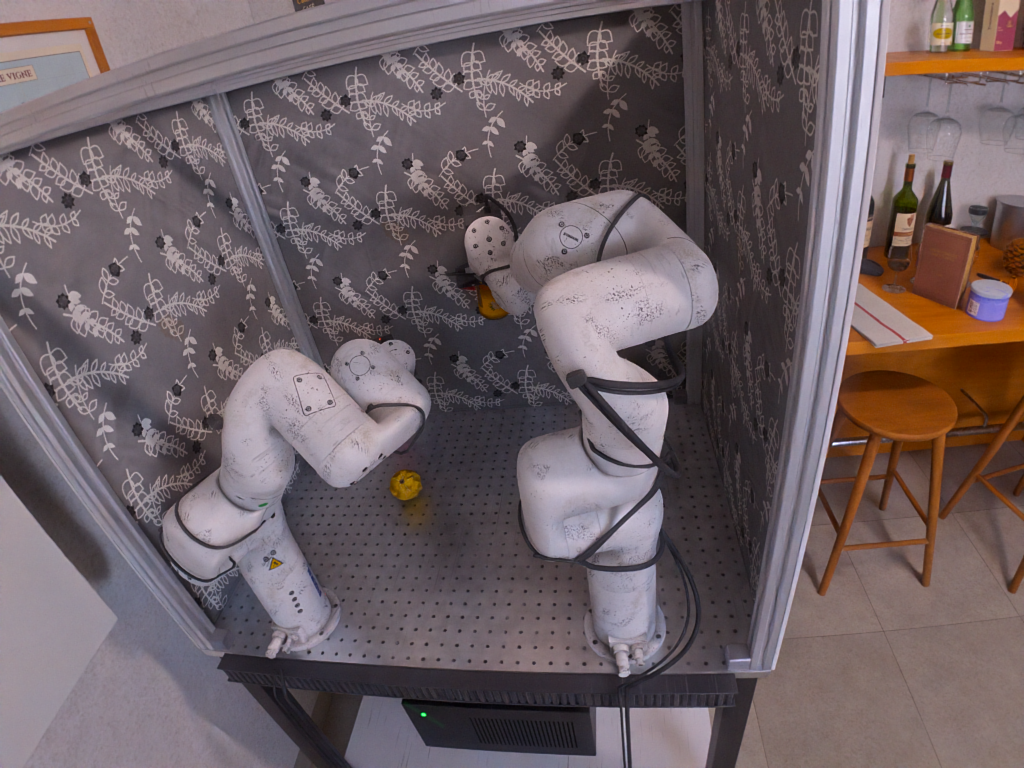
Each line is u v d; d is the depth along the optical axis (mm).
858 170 382
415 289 1234
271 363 589
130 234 834
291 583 842
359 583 995
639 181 1048
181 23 1242
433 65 976
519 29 927
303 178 1121
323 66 968
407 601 946
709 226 1000
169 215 922
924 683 1423
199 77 399
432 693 822
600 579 723
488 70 971
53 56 877
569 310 472
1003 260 1548
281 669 848
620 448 531
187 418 942
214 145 1045
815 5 424
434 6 364
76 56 928
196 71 397
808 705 1451
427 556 1026
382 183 1109
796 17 469
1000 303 1256
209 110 1030
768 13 542
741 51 662
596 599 761
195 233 987
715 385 1070
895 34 1419
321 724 1621
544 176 1065
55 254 699
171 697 1063
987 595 1593
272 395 582
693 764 1192
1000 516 1823
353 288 1251
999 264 1531
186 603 868
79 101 423
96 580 930
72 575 749
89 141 754
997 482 1950
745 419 836
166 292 910
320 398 591
